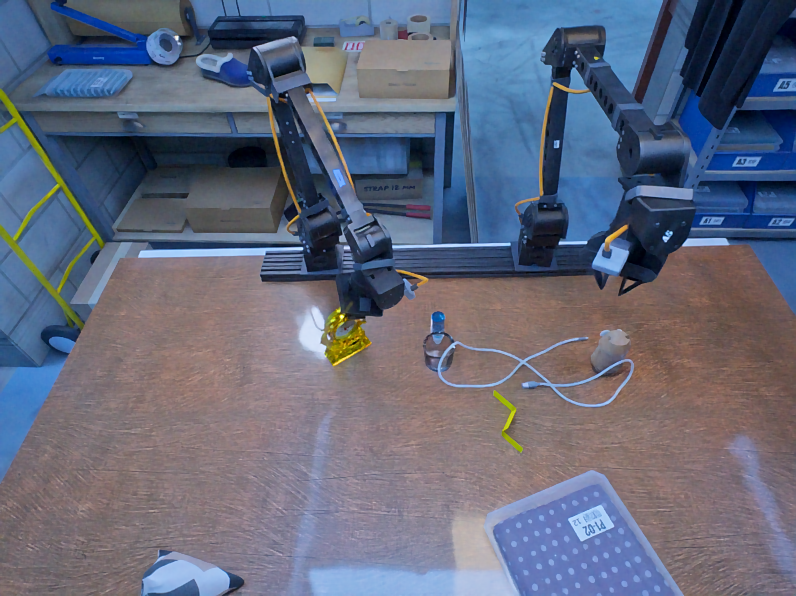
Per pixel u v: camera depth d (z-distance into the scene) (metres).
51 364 2.245
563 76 1.072
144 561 0.944
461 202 2.863
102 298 1.377
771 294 1.296
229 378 1.195
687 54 2.178
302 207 1.243
